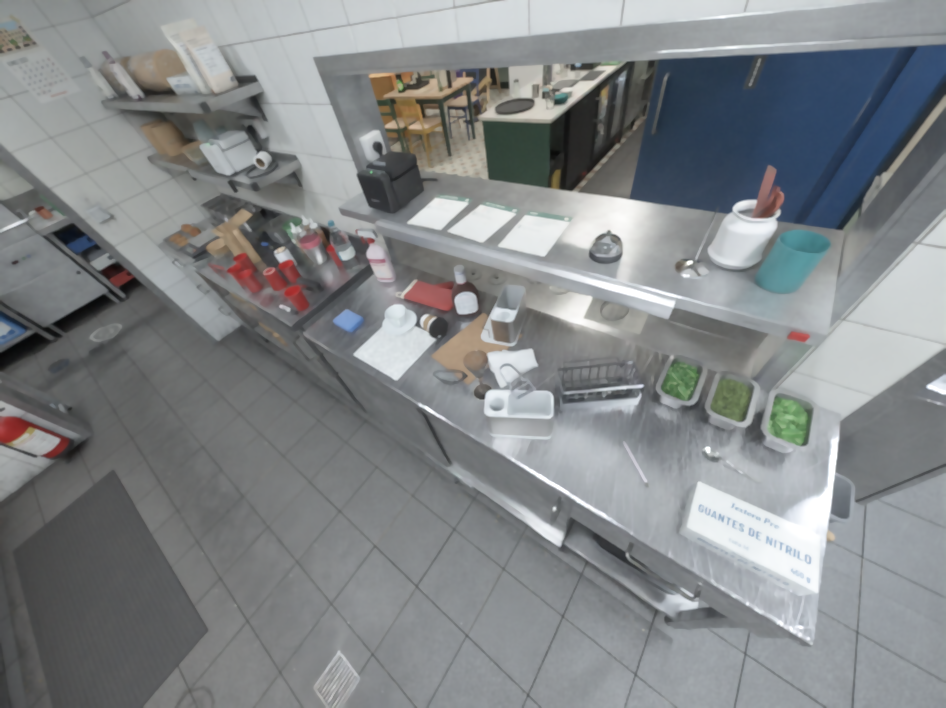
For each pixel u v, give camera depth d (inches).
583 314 51.68
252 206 92.25
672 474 35.28
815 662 48.79
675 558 30.79
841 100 65.01
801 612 27.19
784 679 48.29
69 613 70.20
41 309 133.06
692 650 51.66
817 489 32.29
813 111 68.10
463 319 55.47
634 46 25.67
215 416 98.38
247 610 65.27
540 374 46.03
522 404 40.91
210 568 71.42
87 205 84.54
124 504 84.50
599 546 53.40
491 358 45.77
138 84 71.71
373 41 38.73
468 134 203.52
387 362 52.01
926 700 45.01
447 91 173.62
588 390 38.59
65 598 72.24
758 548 28.22
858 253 26.32
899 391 31.45
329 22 40.43
